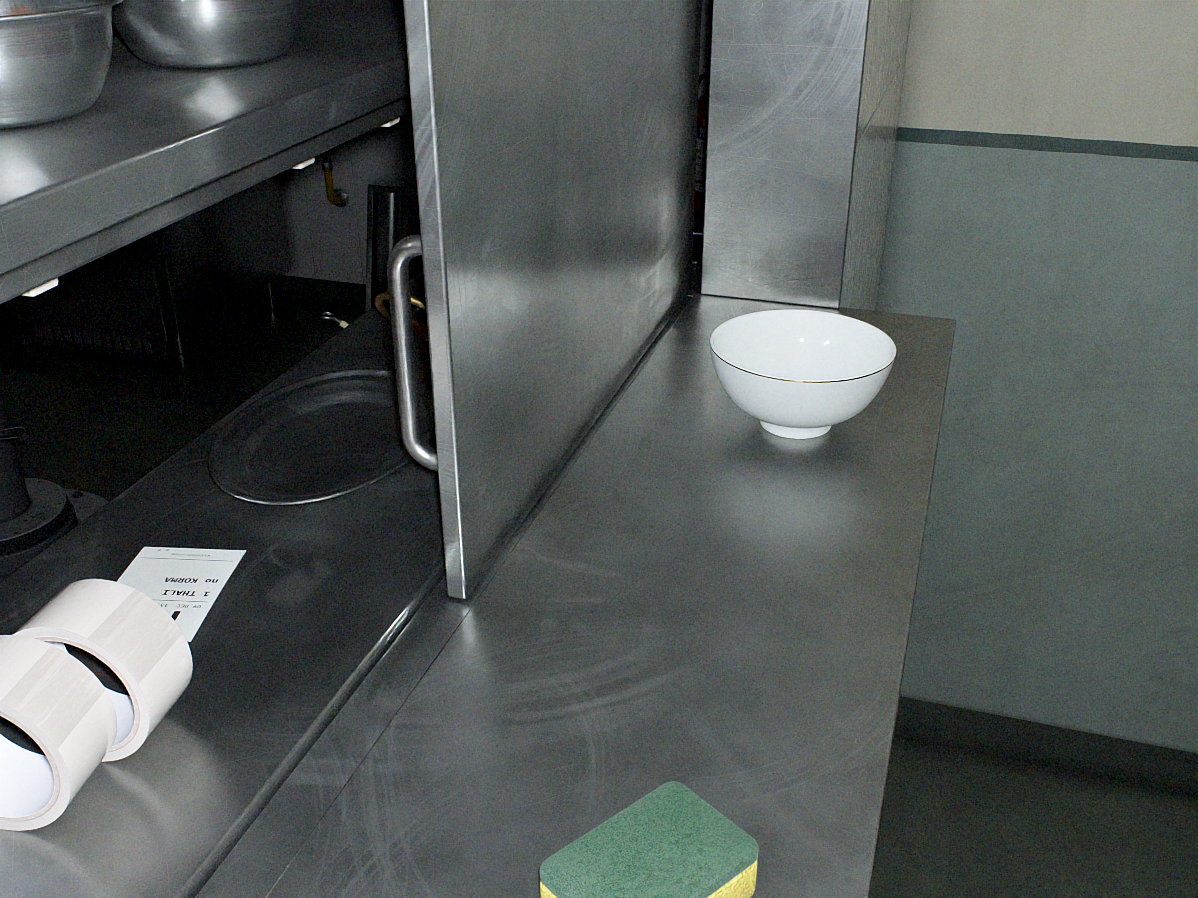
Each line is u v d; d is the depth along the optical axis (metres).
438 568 0.868
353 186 4.240
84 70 0.620
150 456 3.434
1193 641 2.090
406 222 4.161
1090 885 2.045
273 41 0.771
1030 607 2.158
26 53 0.589
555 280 0.923
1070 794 2.236
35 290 0.637
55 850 0.630
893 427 1.066
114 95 0.694
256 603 0.828
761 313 1.101
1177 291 1.835
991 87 1.786
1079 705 2.219
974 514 2.109
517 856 0.625
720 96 1.257
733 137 1.273
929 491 0.966
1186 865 2.084
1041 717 2.256
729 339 1.085
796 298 1.332
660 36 1.109
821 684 0.749
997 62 1.768
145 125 0.625
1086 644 2.157
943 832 2.153
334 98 0.734
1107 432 1.969
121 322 3.832
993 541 2.122
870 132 1.421
